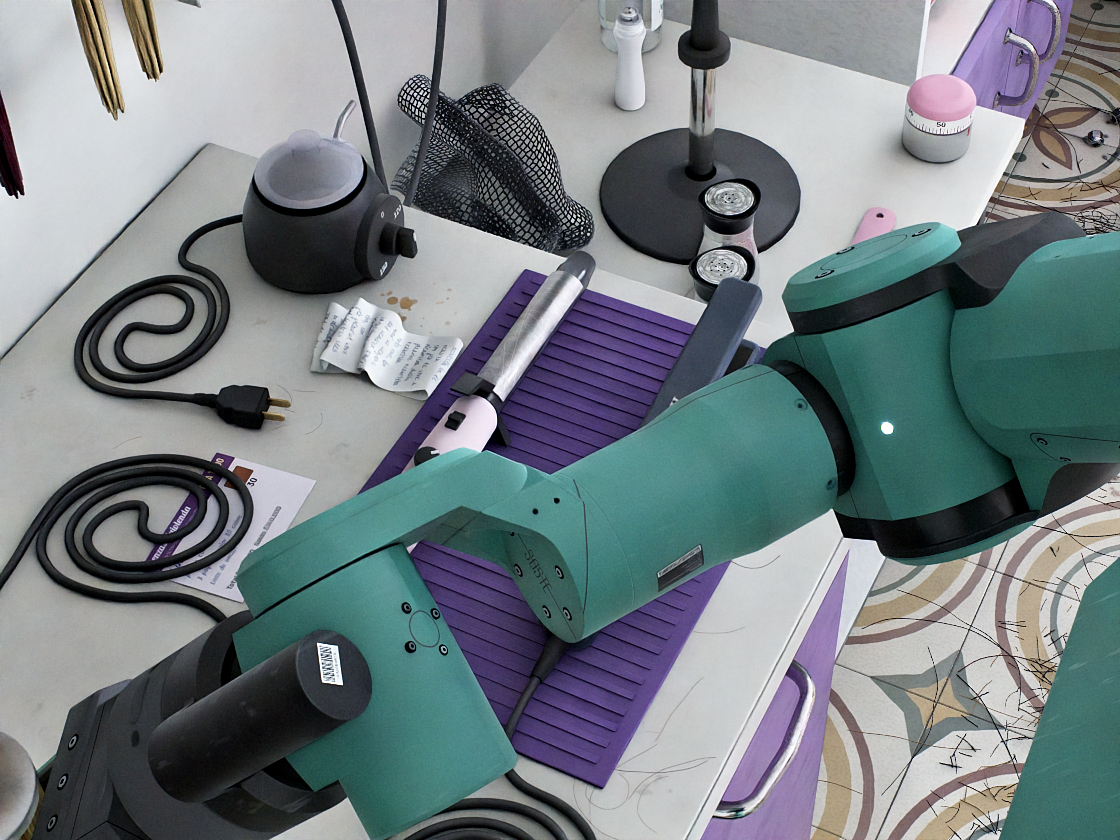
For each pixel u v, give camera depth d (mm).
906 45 1893
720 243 1504
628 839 1033
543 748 1071
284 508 1200
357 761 690
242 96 1484
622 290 1326
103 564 1170
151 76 1274
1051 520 2187
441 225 1379
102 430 1252
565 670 1105
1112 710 465
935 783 1956
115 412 1263
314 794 734
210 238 1378
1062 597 2112
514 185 1636
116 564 1167
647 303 1317
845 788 1956
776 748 1401
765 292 1577
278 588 694
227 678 728
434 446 1171
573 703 1091
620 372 1269
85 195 1337
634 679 1100
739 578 1152
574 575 720
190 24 1386
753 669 1106
